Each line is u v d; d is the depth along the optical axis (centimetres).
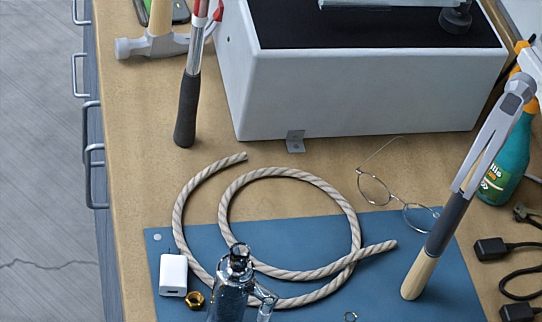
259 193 105.6
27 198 207.5
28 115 225.9
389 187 109.9
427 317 96.9
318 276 97.2
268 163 109.1
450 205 84.8
